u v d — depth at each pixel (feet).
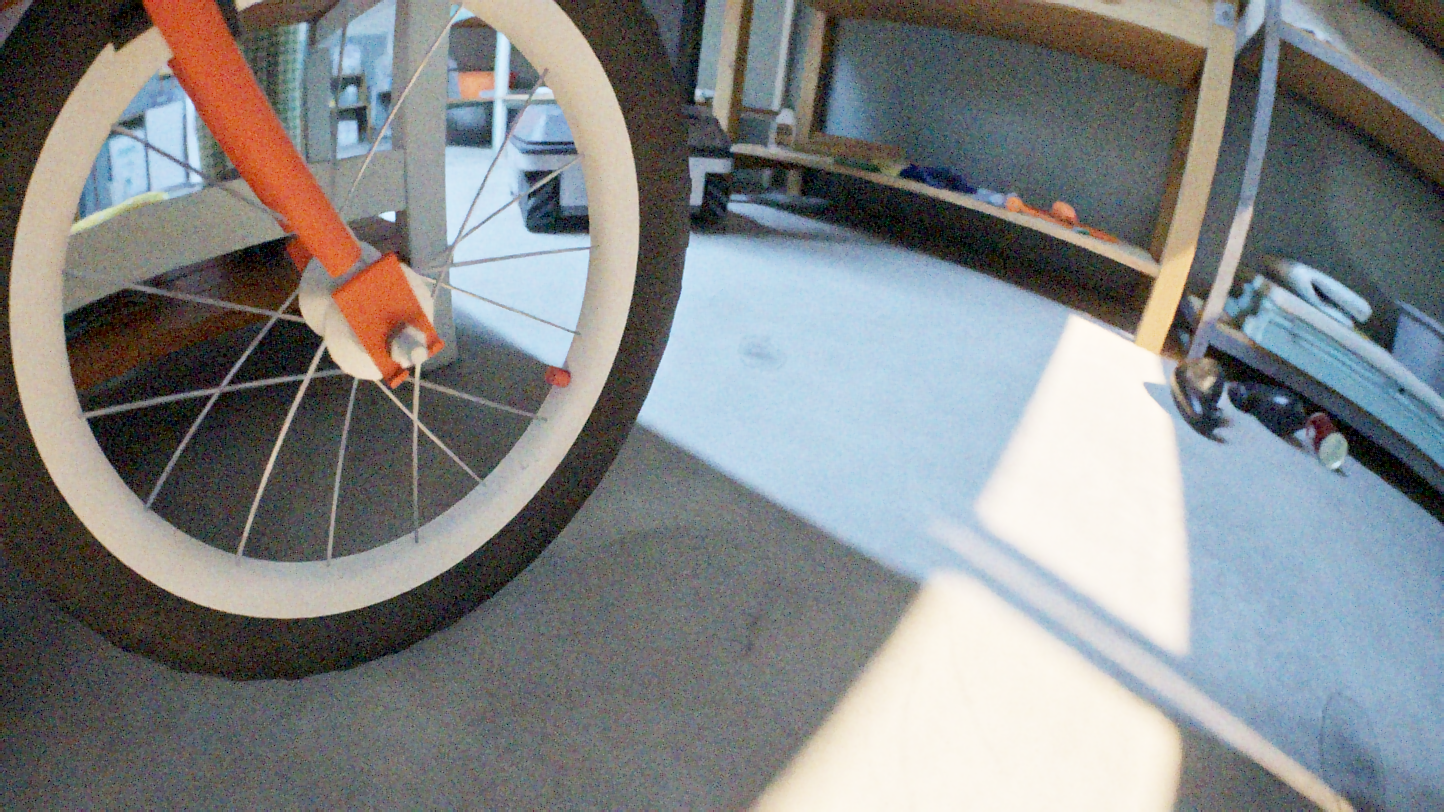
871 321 2.732
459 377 1.803
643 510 1.354
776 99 6.087
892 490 1.534
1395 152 1.826
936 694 0.956
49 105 0.176
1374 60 1.613
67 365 0.325
